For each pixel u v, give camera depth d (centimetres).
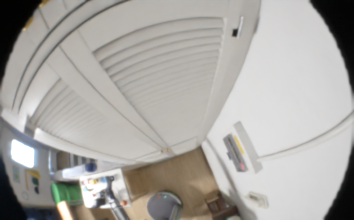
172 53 23.6
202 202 152.7
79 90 19.8
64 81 15.7
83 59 14.5
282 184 26.2
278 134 28.9
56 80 13.5
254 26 19.8
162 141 79.5
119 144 57.9
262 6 11.6
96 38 12.6
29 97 8.9
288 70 17.3
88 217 133.9
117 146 59.8
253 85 35.7
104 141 48.9
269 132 34.0
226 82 44.7
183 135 85.6
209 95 46.1
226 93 53.9
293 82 17.1
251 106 41.6
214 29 19.8
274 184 31.9
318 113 10.1
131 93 29.6
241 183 70.0
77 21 8.1
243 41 25.5
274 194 30.9
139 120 43.5
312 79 9.8
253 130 44.9
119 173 121.0
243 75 39.1
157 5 11.7
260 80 30.9
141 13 12.3
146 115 42.5
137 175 185.5
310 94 12.0
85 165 113.3
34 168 87.2
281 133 27.3
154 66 25.3
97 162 123.4
